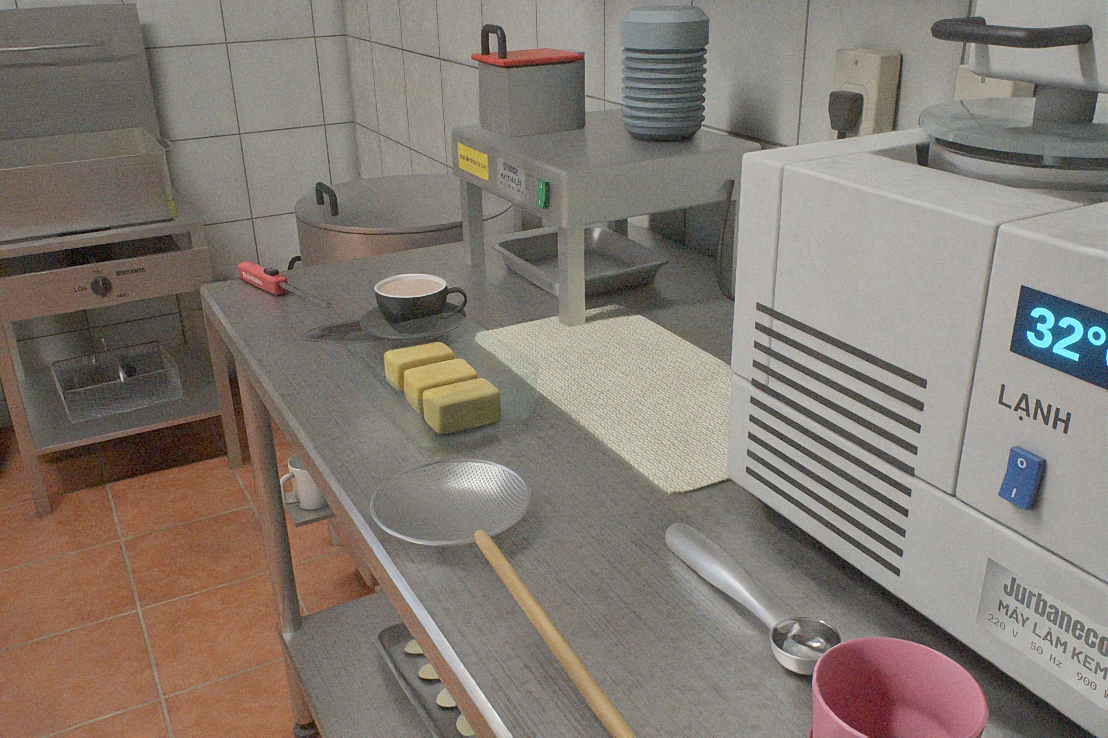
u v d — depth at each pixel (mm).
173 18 2711
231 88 2842
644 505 867
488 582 770
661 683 663
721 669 675
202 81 2800
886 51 1160
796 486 779
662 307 1313
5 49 2444
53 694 1857
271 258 3067
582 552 804
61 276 2250
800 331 737
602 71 1727
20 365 2731
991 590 627
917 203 615
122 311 2914
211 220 2943
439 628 720
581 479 910
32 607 2099
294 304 1353
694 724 629
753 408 809
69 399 2619
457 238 1763
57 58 2546
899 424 668
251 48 2831
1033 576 596
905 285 637
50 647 1980
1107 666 563
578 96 1375
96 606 2098
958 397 618
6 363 2273
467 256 1495
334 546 2284
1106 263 514
